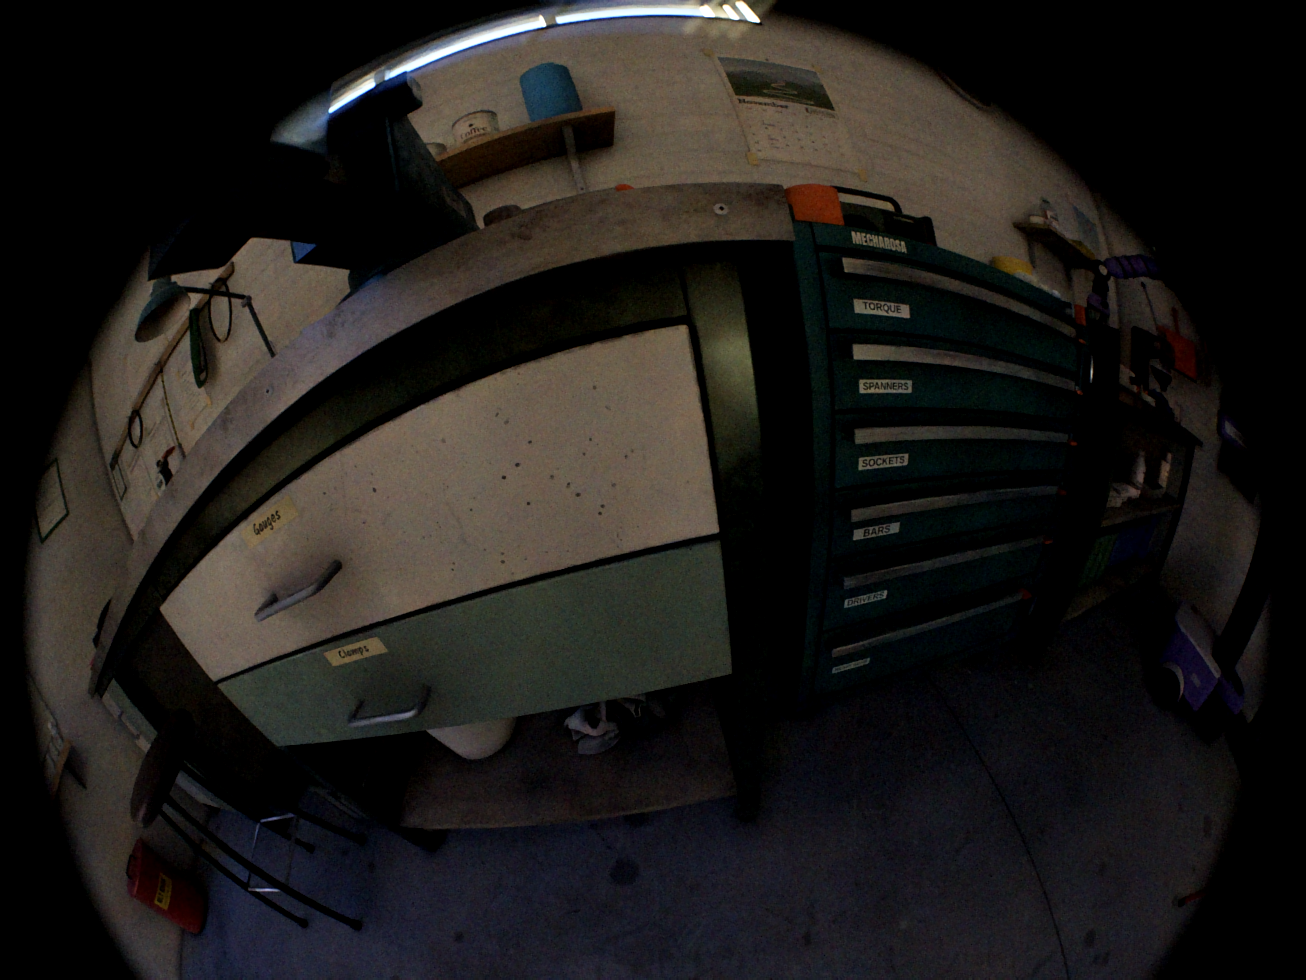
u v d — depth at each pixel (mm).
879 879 538
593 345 186
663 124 318
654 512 261
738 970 481
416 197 95
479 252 120
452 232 142
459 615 299
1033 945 279
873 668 687
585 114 230
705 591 309
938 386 344
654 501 255
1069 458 392
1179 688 321
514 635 318
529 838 762
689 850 687
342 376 161
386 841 779
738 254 158
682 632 335
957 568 542
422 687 347
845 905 523
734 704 452
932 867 514
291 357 125
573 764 722
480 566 272
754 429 240
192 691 592
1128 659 581
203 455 135
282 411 144
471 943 570
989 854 477
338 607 277
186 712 376
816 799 706
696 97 249
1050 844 413
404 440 203
